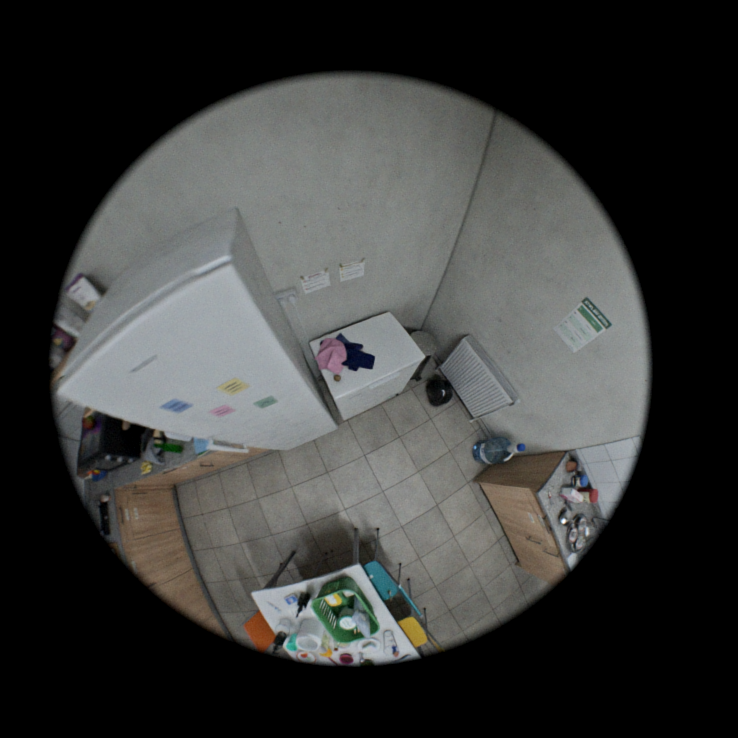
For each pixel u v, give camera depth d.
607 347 0.471
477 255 1.071
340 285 1.148
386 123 0.398
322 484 1.607
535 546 0.734
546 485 0.722
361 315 1.512
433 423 1.849
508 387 1.242
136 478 0.797
